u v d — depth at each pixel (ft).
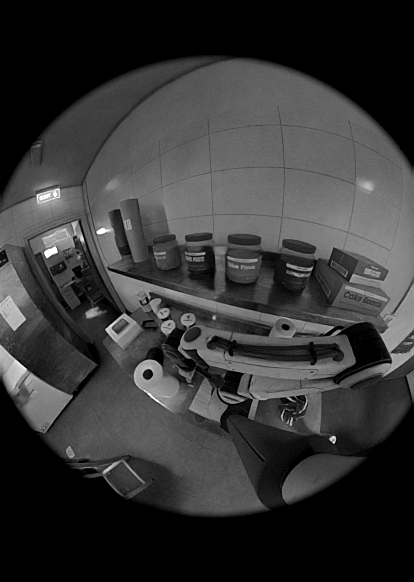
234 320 2.402
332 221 0.882
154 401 2.765
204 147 0.957
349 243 0.872
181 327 2.548
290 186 0.920
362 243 0.754
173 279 1.167
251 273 0.946
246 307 0.875
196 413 1.093
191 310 2.867
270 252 1.439
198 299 2.676
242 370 0.383
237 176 1.098
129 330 2.053
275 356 0.290
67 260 6.428
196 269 1.180
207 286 1.023
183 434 1.877
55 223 1.880
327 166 0.548
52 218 1.666
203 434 1.921
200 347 0.433
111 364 3.690
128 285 4.267
